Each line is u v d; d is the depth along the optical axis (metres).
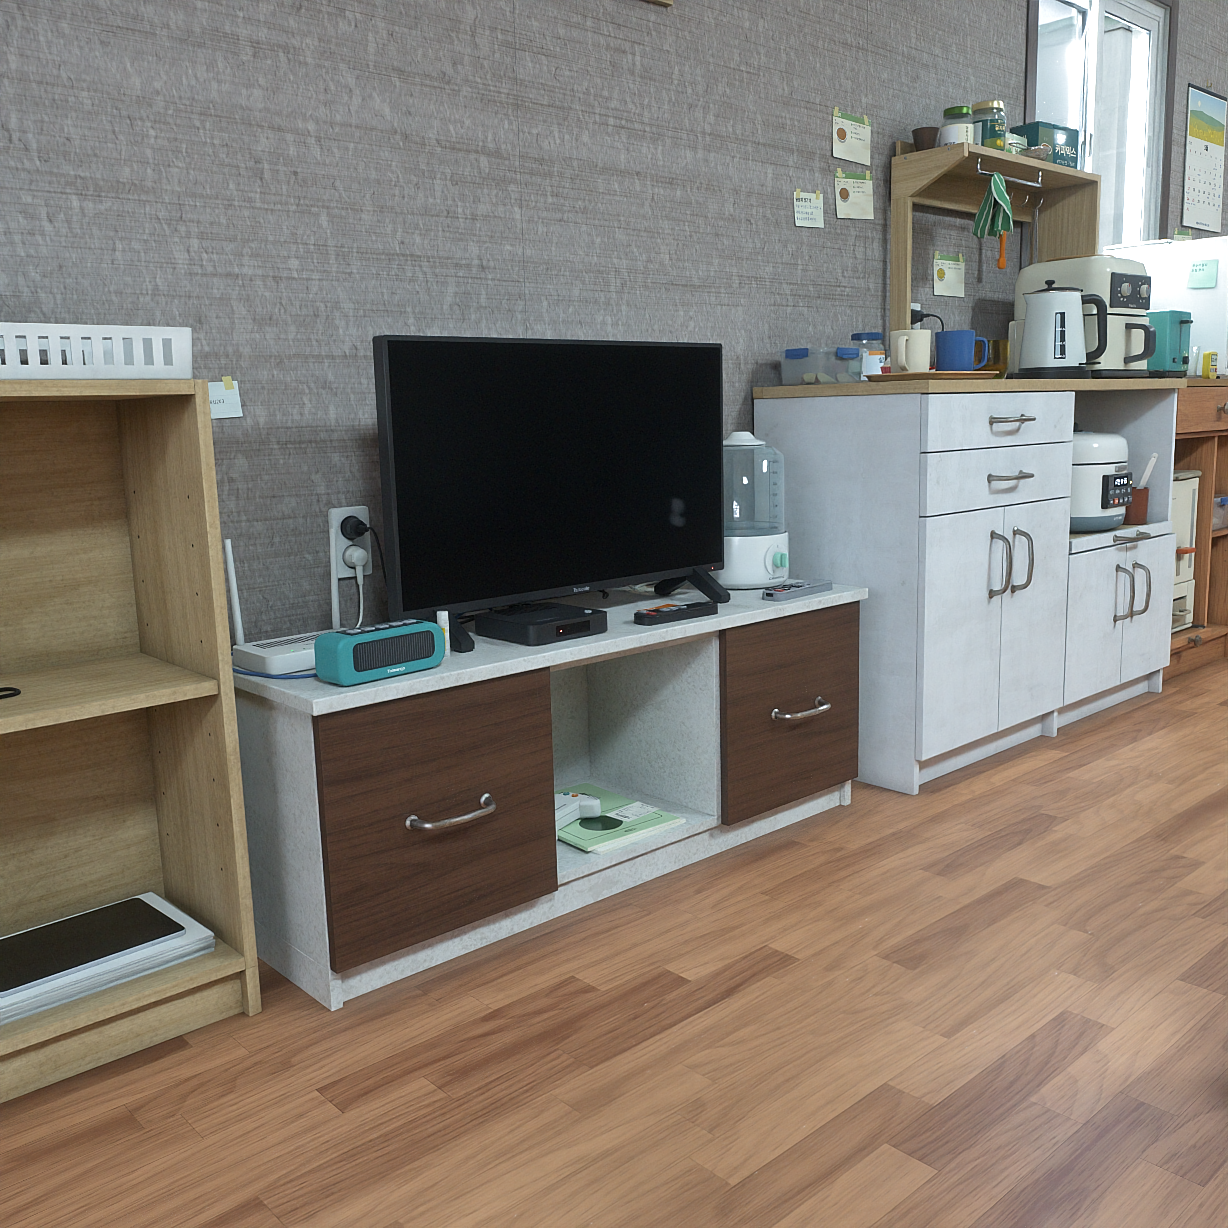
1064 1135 1.287
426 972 1.707
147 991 1.492
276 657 1.634
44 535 1.613
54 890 1.674
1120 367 2.970
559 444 1.934
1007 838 2.165
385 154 1.942
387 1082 1.427
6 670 1.599
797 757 2.209
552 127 2.167
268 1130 1.337
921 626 2.348
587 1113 1.352
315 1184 1.240
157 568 1.624
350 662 1.552
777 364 2.664
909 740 2.405
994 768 2.579
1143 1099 1.349
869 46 2.763
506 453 1.863
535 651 1.762
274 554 1.886
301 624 1.932
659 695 2.168
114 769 1.713
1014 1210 1.170
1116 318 2.929
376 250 1.950
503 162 2.102
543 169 2.163
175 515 1.550
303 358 1.883
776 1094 1.379
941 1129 1.304
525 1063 1.460
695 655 2.083
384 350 1.695
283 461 1.879
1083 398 3.239
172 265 1.728
